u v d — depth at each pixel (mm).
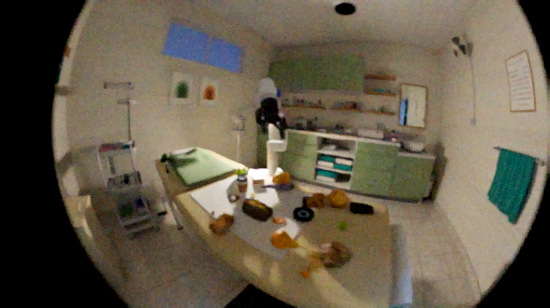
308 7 1456
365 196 1908
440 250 582
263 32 2157
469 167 803
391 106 2074
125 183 533
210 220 459
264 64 2593
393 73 2007
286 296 205
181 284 306
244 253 343
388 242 393
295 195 790
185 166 845
